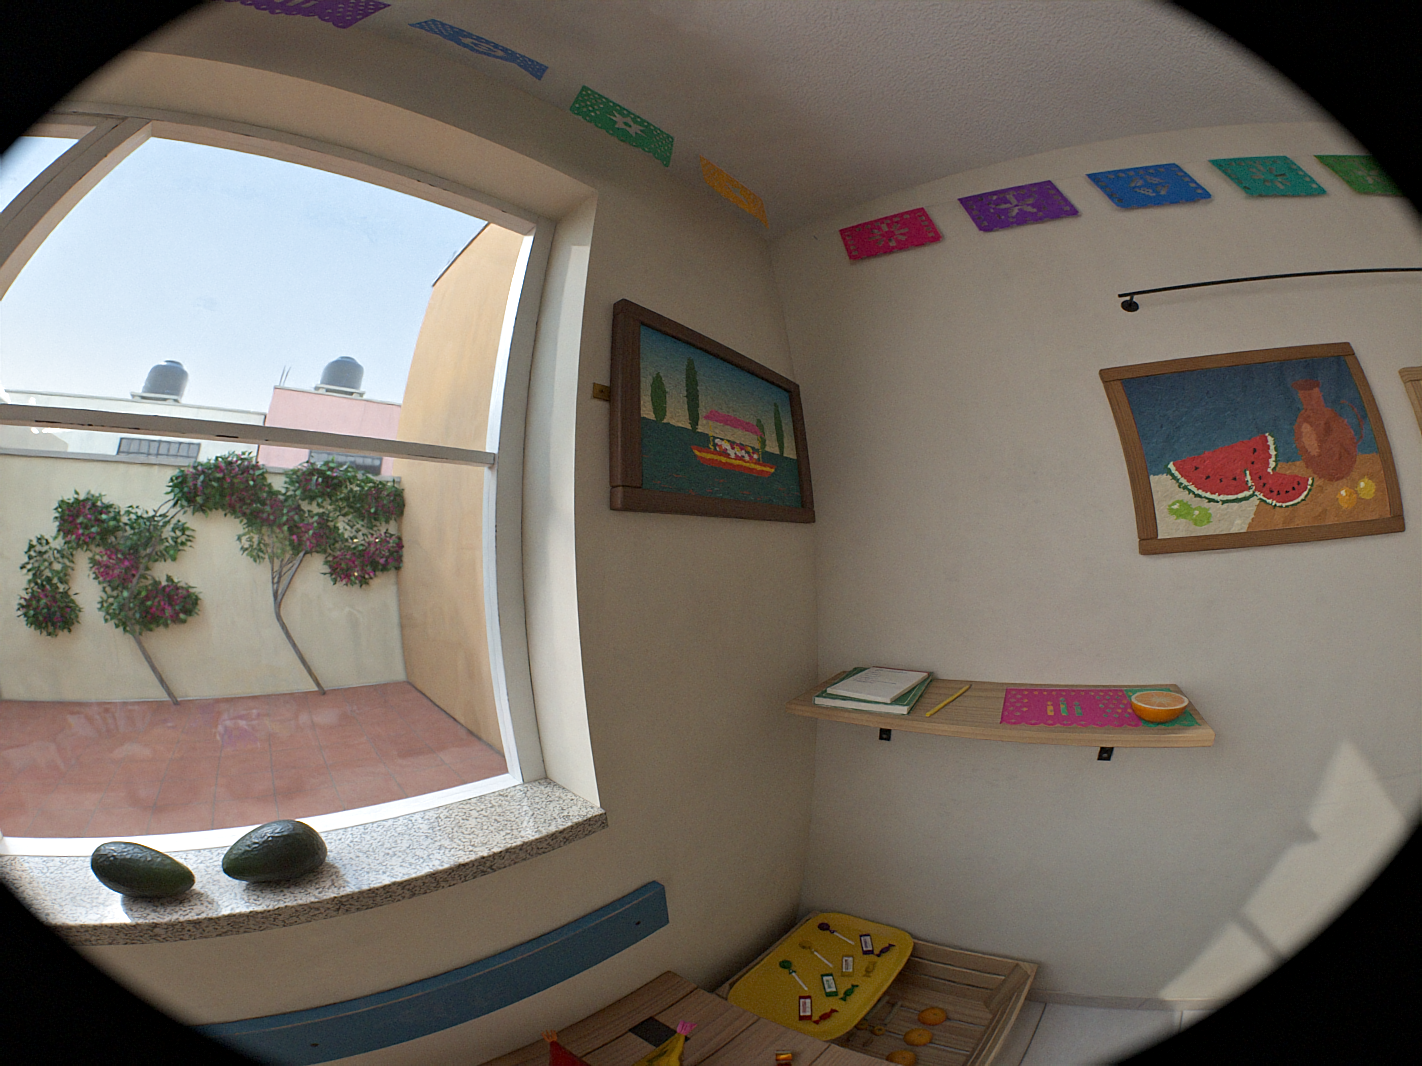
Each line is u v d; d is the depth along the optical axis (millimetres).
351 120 259
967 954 382
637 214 572
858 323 774
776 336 841
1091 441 513
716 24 264
